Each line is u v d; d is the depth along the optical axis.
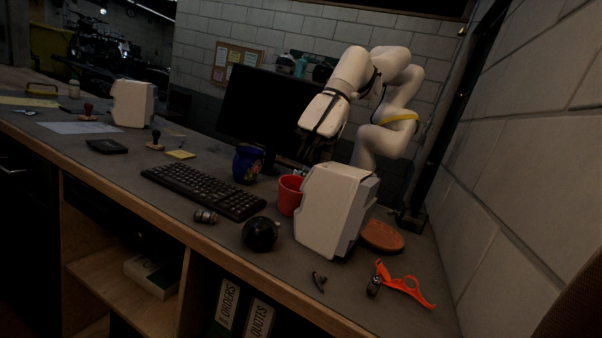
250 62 3.312
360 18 2.695
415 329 0.415
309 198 0.542
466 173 0.755
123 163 0.718
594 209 0.274
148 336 0.682
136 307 0.749
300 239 0.567
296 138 0.839
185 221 0.531
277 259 0.493
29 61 2.588
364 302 0.443
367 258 0.583
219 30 3.449
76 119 0.980
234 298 0.618
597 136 0.308
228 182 0.789
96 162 0.680
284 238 0.570
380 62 0.701
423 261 0.640
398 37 2.577
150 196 0.589
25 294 0.925
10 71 1.505
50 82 1.510
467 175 0.739
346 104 0.530
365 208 0.485
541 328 0.092
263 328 0.595
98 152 0.744
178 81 3.904
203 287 0.645
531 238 0.357
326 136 0.540
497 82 0.791
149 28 9.586
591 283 0.079
